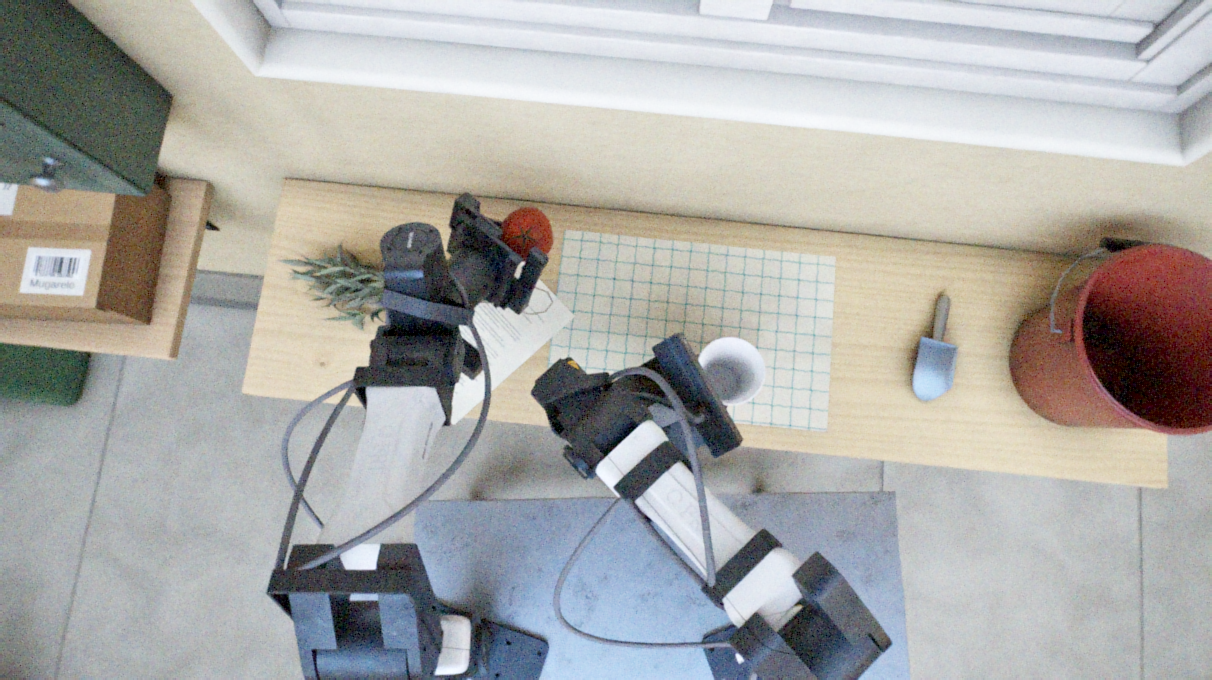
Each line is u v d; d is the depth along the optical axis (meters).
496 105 0.771
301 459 1.787
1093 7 0.646
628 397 0.657
